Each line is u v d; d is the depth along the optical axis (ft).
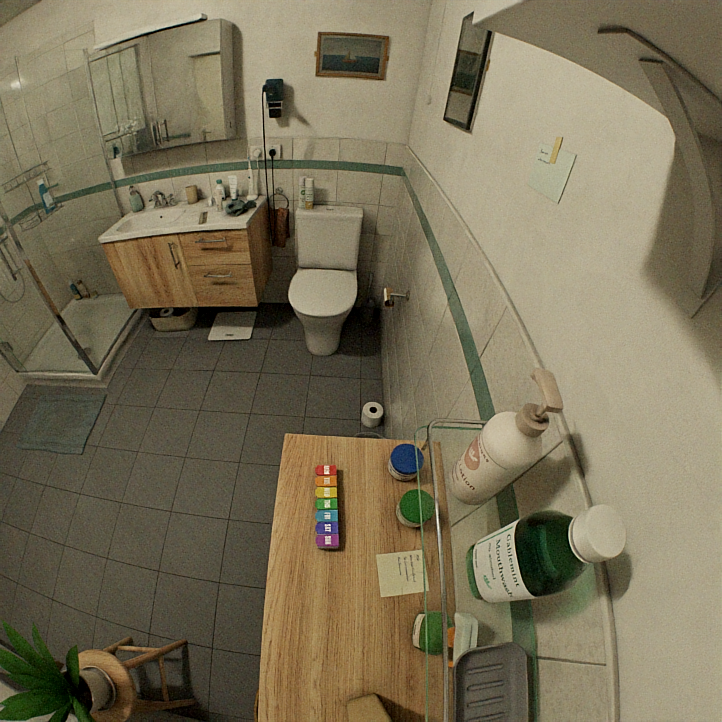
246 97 3.588
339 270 5.969
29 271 3.103
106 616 3.309
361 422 5.713
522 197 1.323
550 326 1.205
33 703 1.077
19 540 3.575
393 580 1.911
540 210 1.187
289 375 6.203
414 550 2.039
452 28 1.742
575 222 0.962
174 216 4.946
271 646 1.600
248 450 5.204
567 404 1.091
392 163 4.707
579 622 0.782
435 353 2.828
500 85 1.268
